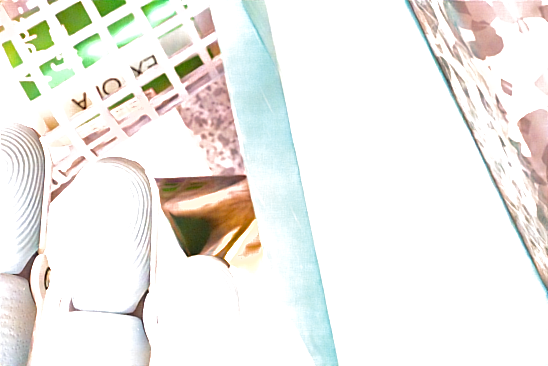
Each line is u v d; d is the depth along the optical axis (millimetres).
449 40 117
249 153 373
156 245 142
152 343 142
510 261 134
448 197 132
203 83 439
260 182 375
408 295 133
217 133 627
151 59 433
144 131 642
